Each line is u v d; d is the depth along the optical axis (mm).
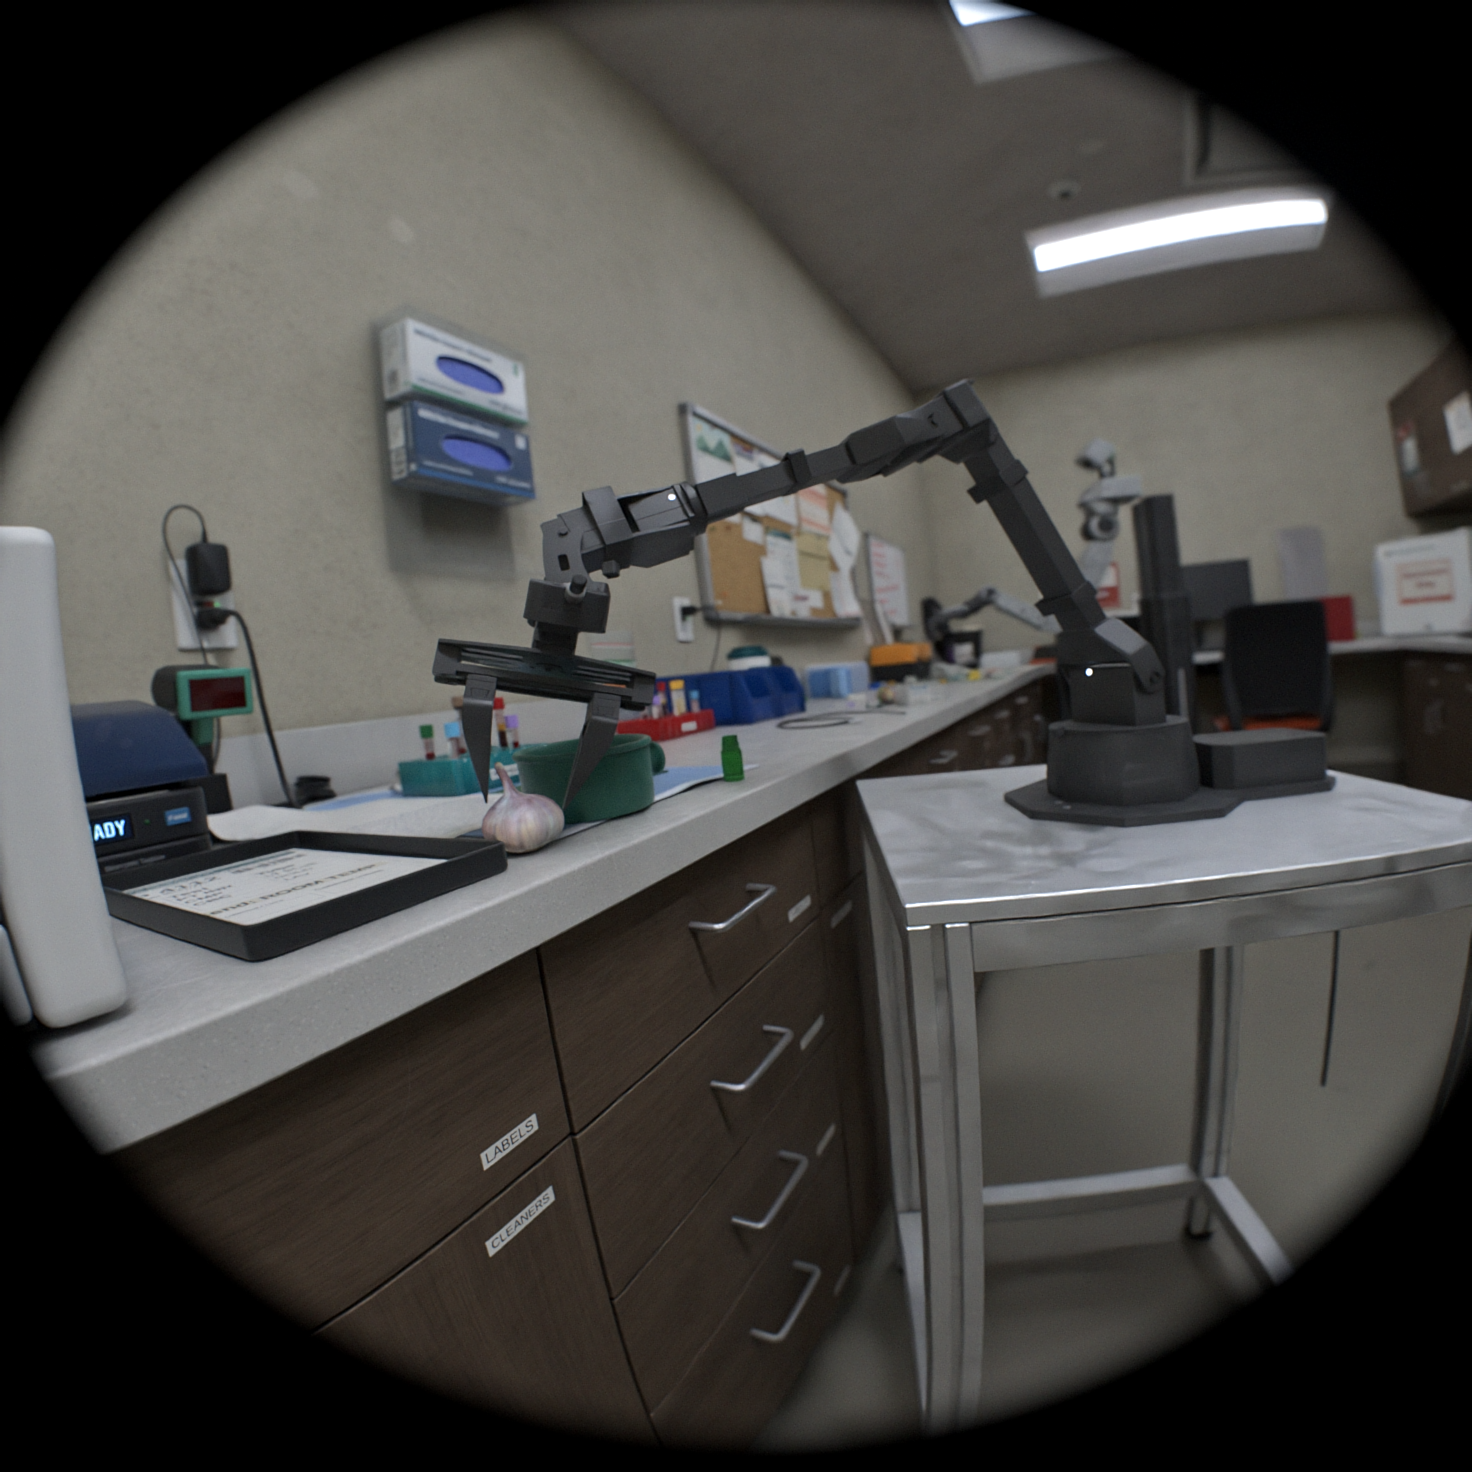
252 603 829
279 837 523
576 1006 451
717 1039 600
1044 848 526
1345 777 630
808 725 1285
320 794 826
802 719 1446
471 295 1166
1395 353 3041
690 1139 551
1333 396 3227
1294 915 420
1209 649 3228
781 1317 664
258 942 293
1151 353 3598
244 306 810
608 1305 442
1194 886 421
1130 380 3667
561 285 1382
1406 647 2656
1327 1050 706
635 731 1255
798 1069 740
